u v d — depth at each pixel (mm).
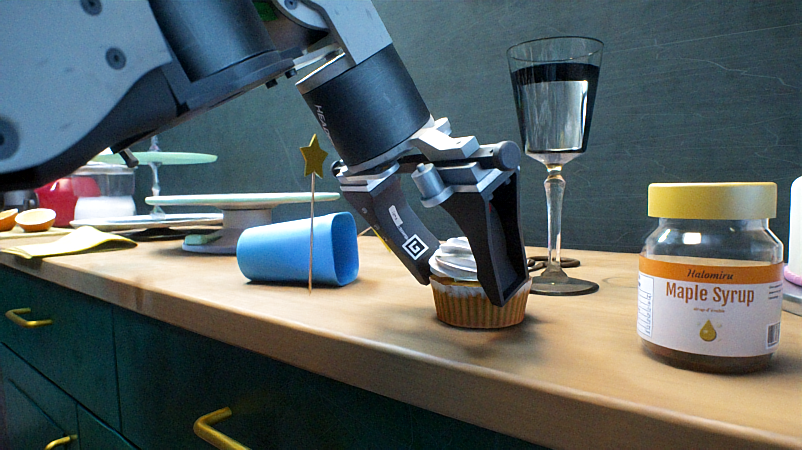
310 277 401
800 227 347
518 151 219
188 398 452
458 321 308
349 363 293
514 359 249
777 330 222
